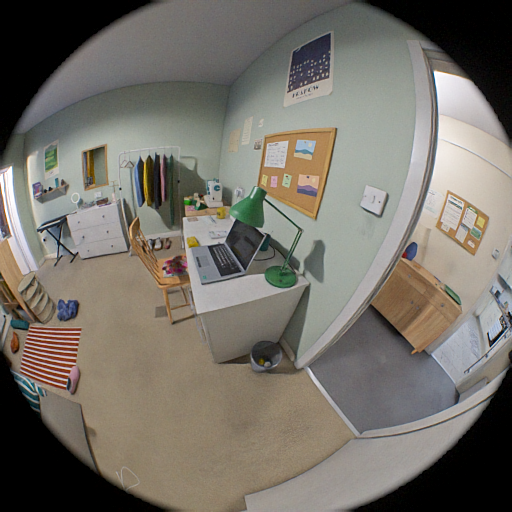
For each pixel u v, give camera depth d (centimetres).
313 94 49.3
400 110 21.5
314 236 75.0
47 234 96.3
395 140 29.1
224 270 77.1
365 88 27.2
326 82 39.6
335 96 40.5
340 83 34.5
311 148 63.0
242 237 84.8
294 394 79.9
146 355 84.4
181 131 161.3
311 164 66.0
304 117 60.9
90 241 142.8
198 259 81.1
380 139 33.9
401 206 34.3
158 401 57.5
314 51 31.2
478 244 42.6
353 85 30.4
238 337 82.5
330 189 60.9
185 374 82.3
